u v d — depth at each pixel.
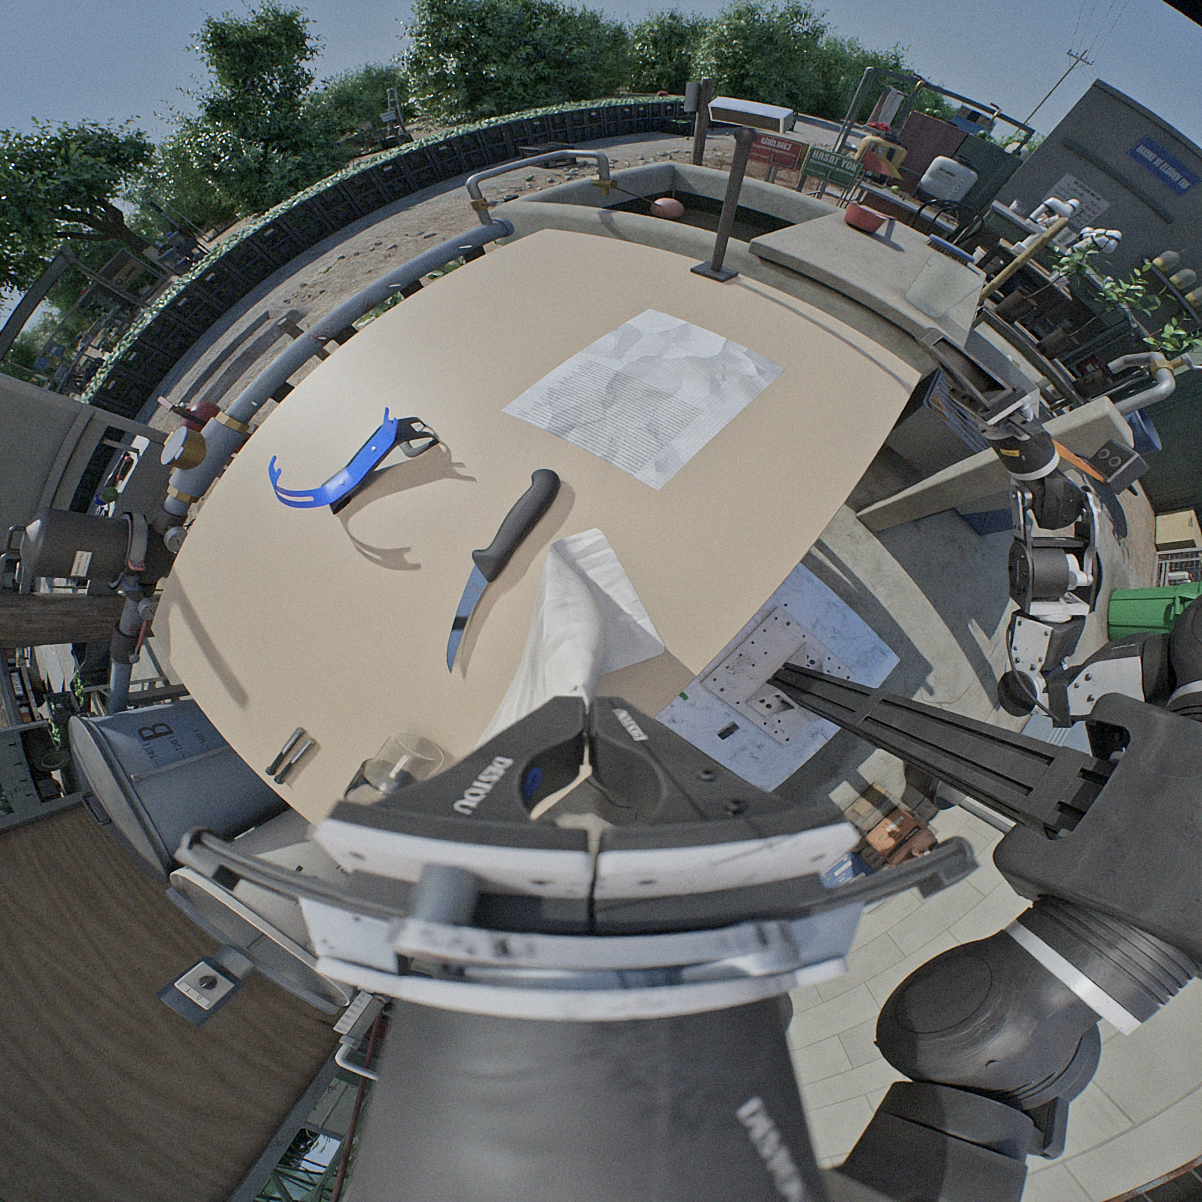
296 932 0.386
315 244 1.320
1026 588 0.176
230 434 0.526
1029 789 0.115
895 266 0.298
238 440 0.563
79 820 0.425
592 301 0.373
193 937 0.431
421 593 0.404
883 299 0.322
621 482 0.381
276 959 0.447
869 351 0.335
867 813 1.004
